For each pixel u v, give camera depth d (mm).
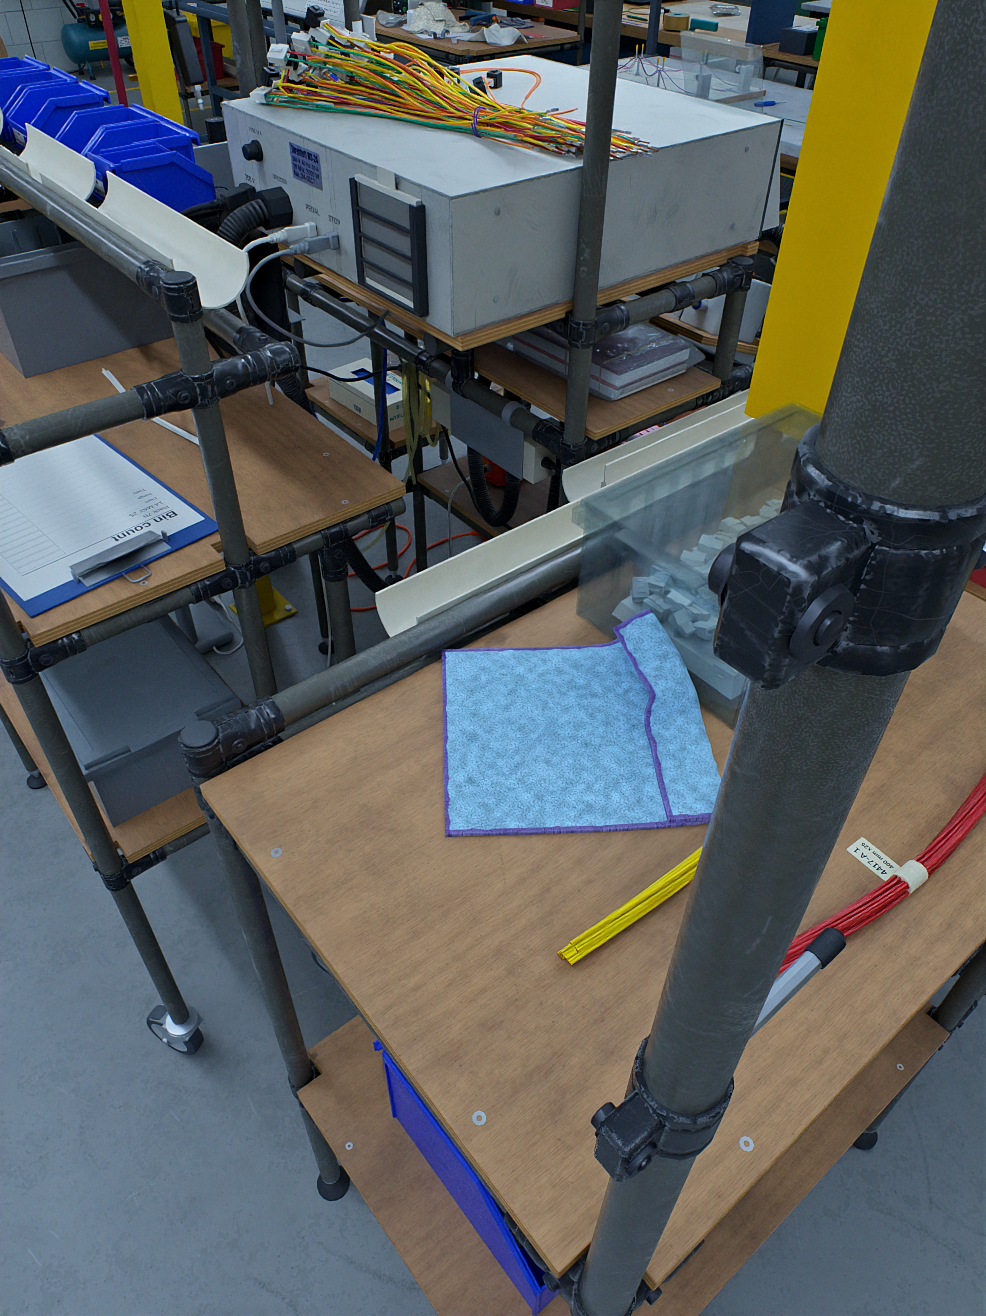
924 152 115
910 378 129
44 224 1371
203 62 5626
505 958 621
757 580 141
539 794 719
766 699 180
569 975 612
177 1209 1379
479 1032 583
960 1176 1422
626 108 1191
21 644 926
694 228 1166
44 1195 1391
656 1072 291
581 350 1114
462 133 1093
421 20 3735
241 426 1239
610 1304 457
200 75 1596
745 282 1237
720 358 1314
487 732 766
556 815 704
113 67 1686
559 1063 569
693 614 815
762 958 230
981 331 122
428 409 2286
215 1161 1429
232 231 1150
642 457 1168
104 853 1150
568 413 1176
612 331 1124
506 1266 963
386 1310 1289
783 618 141
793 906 216
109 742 1150
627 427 1247
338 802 716
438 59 3633
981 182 111
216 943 1702
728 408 1361
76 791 1068
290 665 2249
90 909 1751
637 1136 295
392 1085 1028
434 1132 957
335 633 1214
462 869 672
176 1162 1427
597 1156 310
